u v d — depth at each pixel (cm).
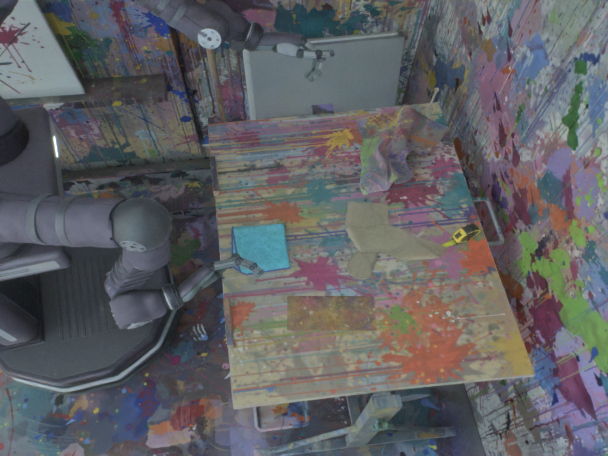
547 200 132.4
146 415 205.5
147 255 103.2
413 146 160.1
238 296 141.4
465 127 174.3
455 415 205.4
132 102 195.3
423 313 139.3
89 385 193.7
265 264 144.7
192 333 219.5
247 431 202.8
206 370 212.8
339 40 199.3
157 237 97.8
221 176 158.4
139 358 197.7
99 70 196.4
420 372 132.6
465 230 143.3
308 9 188.2
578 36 114.5
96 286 201.7
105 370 187.9
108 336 193.1
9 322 175.5
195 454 199.4
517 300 154.6
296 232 149.9
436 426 203.6
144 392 209.3
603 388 121.8
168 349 216.6
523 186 142.7
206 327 220.6
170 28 189.6
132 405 207.2
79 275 203.7
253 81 205.8
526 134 138.2
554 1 121.5
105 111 215.1
